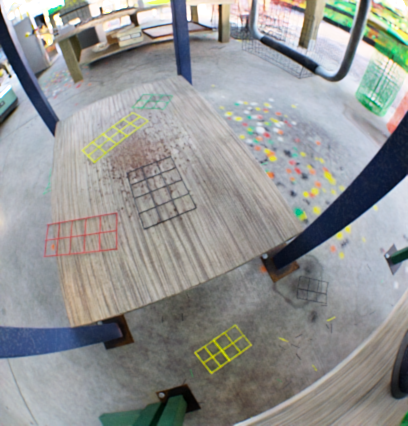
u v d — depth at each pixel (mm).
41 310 515
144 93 610
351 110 950
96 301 324
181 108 553
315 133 830
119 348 475
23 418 254
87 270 351
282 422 209
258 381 417
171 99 580
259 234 373
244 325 501
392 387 171
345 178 709
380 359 232
